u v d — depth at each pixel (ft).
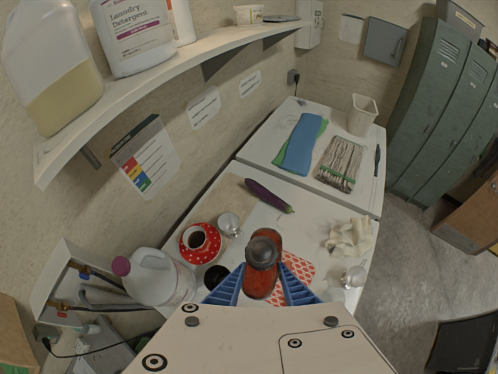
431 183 4.192
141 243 2.216
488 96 1.364
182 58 0.927
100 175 1.399
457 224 3.508
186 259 1.834
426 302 3.252
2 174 0.475
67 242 1.130
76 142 0.549
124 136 1.498
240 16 1.579
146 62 0.840
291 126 3.173
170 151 2.148
